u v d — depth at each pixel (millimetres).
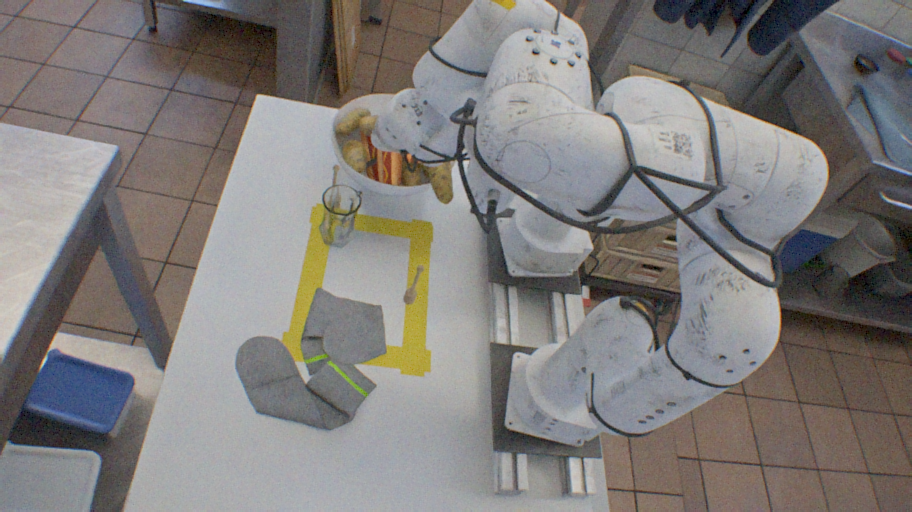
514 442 814
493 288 988
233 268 909
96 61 2055
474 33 666
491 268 989
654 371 495
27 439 1127
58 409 1102
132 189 1779
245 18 2163
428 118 795
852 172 1440
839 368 2141
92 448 1157
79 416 1106
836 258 2131
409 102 785
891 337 2338
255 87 2191
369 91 2349
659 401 512
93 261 1600
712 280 454
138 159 1849
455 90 726
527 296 1032
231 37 2328
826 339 2216
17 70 1930
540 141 363
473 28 664
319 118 1158
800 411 1965
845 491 1812
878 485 1862
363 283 958
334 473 767
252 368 820
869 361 2211
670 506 1630
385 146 872
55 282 676
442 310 968
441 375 897
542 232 947
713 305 442
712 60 1876
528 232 960
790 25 1551
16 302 621
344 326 895
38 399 1101
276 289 908
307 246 970
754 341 426
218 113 2063
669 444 1751
